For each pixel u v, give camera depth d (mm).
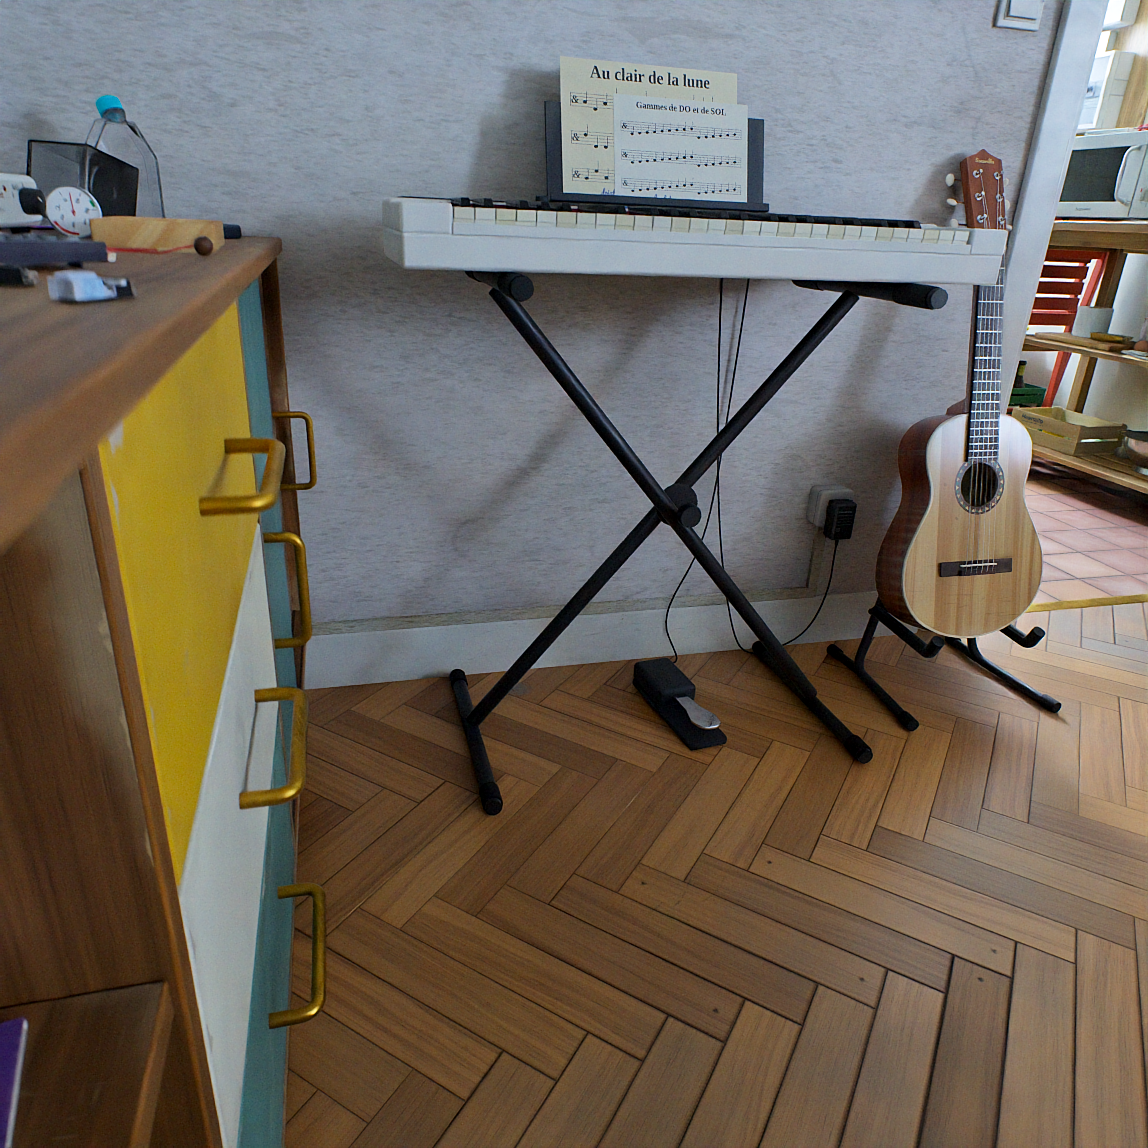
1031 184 1457
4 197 753
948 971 971
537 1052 853
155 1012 301
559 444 1433
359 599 1448
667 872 1098
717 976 950
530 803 1214
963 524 1457
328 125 1163
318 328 1261
